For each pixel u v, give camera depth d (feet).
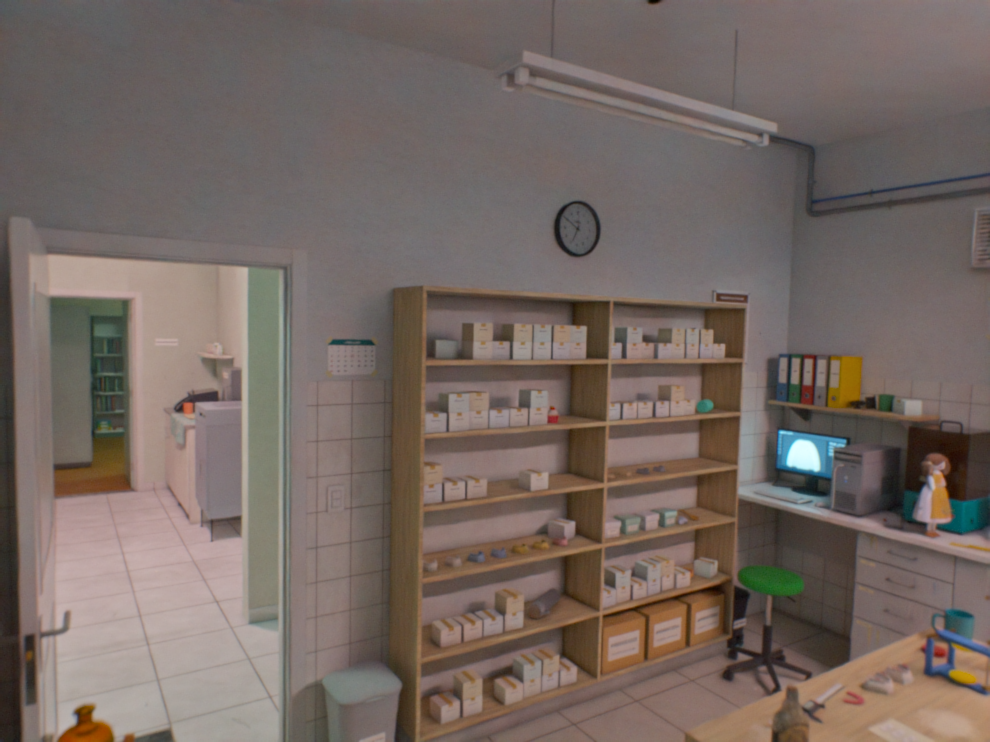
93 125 7.725
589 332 11.131
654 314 12.496
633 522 11.534
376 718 8.952
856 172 13.463
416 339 9.141
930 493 10.725
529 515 11.289
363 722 8.856
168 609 14.344
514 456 11.044
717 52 9.583
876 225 13.153
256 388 13.524
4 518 7.515
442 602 10.512
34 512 5.327
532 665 10.523
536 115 10.920
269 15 8.651
